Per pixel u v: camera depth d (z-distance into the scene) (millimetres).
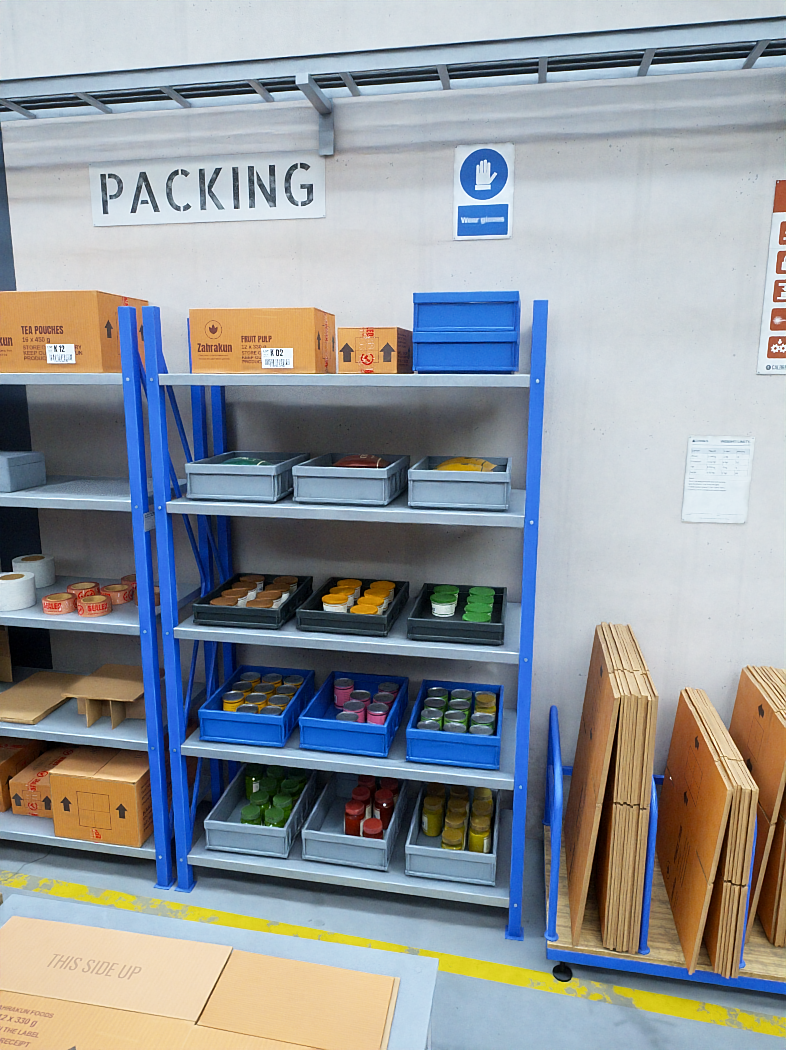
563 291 2441
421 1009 1103
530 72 2233
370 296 2565
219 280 2656
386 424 2643
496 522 2103
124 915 1293
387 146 2457
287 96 2428
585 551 2596
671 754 2559
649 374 2441
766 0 2175
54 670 3074
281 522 2795
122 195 2660
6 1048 1018
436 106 2404
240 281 2642
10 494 2432
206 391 2749
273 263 2607
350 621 2307
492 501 2140
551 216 2403
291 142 2514
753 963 2104
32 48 2621
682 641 2593
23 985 1124
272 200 2561
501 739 2503
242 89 2398
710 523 2497
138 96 2467
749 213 2293
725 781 1977
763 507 2454
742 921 2009
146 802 2604
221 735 2468
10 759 2809
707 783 2116
